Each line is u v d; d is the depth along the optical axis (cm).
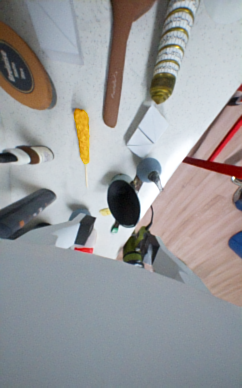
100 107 21.9
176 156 26.7
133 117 22.7
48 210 33.5
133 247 42.4
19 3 17.8
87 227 7.7
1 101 21.8
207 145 100.7
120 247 44.3
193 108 22.7
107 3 17.6
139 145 22.9
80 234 7.8
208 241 166.6
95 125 23.1
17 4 17.8
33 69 17.1
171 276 7.2
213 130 95.6
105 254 46.0
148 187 30.7
